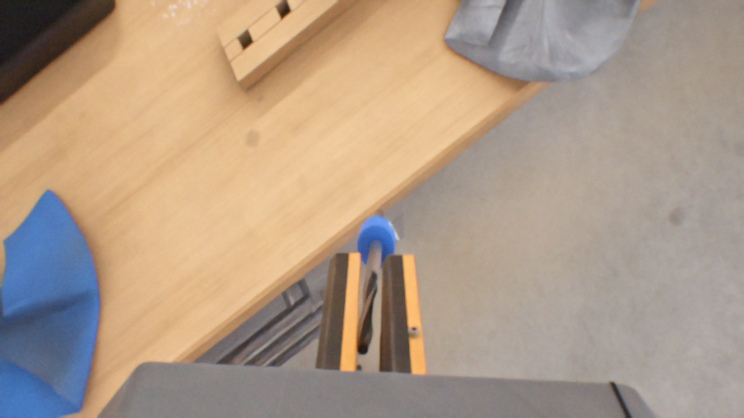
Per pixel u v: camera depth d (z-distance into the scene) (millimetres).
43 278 449
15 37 478
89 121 494
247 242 462
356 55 464
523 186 1313
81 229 485
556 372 1263
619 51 1310
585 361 1256
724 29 1281
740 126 1256
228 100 477
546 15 408
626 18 411
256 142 470
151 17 495
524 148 1321
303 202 459
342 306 143
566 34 424
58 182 493
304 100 467
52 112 500
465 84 449
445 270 1320
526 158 1318
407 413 97
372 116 457
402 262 161
